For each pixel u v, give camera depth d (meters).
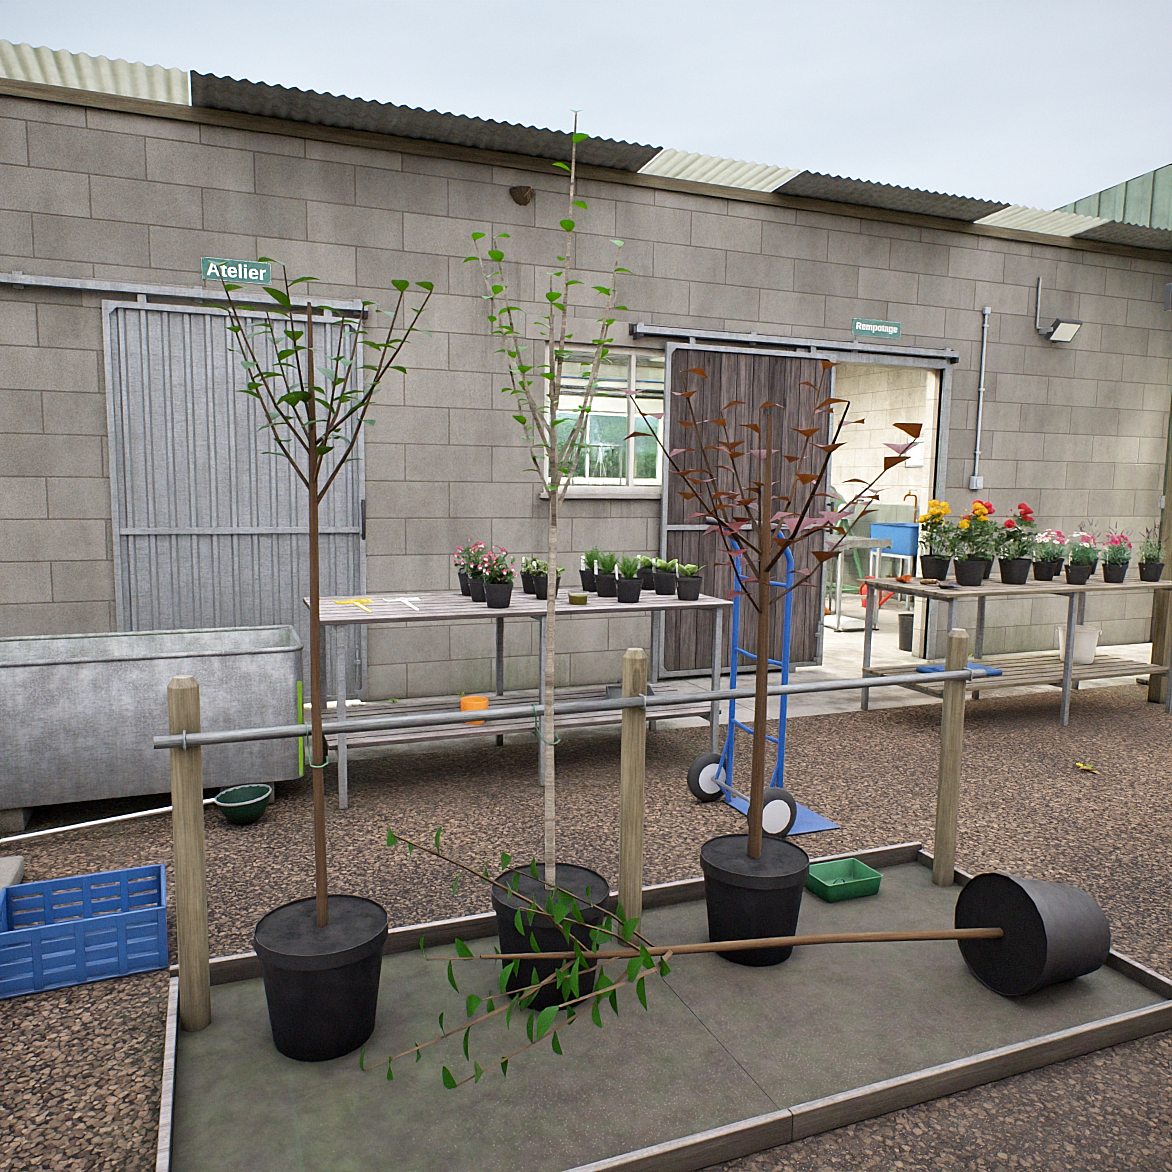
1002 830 3.495
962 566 4.936
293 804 3.664
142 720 3.417
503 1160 1.715
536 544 5.611
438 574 5.408
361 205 5.012
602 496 5.697
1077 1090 2.000
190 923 2.065
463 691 5.548
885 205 6.210
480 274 5.294
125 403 4.661
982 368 6.702
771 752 4.457
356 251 5.030
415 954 2.448
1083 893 2.367
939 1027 2.153
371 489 5.208
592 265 5.536
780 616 6.261
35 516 4.613
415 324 5.192
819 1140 1.837
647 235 5.644
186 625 4.903
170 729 2.018
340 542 5.144
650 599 4.218
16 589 4.619
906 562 10.167
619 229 5.573
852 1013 2.205
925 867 3.048
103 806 3.612
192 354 4.762
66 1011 2.239
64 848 3.205
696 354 5.798
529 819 3.539
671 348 5.713
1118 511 7.409
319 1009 1.966
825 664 6.612
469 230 5.242
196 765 2.039
